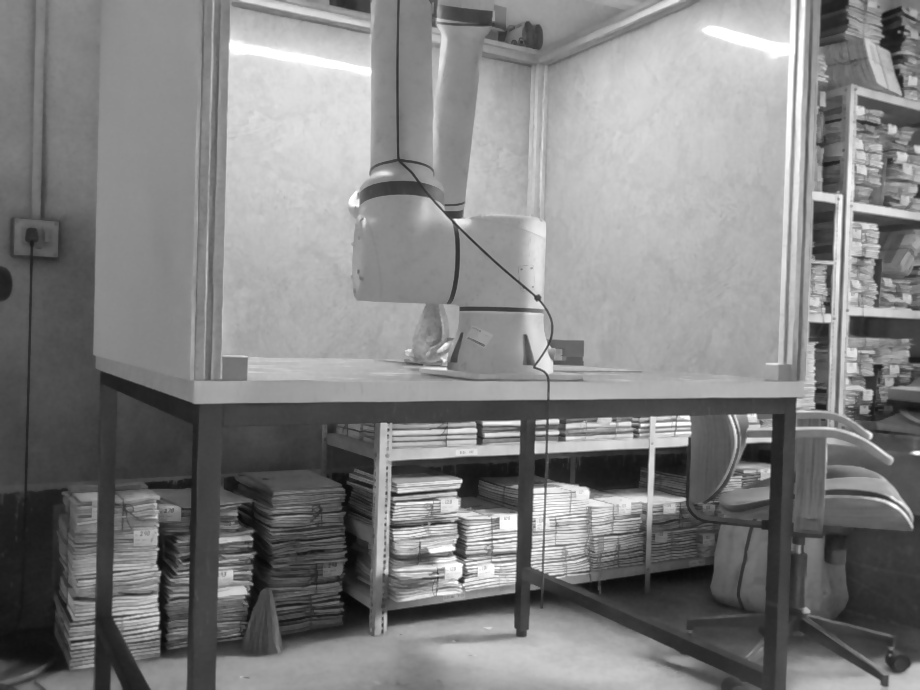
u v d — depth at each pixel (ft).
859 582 10.313
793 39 6.316
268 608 8.564
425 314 7.369
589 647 8.963
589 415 5.481
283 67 7.964
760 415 9.366
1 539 8.860
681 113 7.469
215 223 4.331
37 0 8.834
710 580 11.612
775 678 6.339
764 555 10.195
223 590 8.590
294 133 8.030
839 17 12.844
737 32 6.946
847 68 12.788
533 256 5.397
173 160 4.705
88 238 9.176
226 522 8.821
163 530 8.710
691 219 7.346
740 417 9.191
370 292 5.268
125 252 5.982
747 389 6.073
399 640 9.000
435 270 5.248
